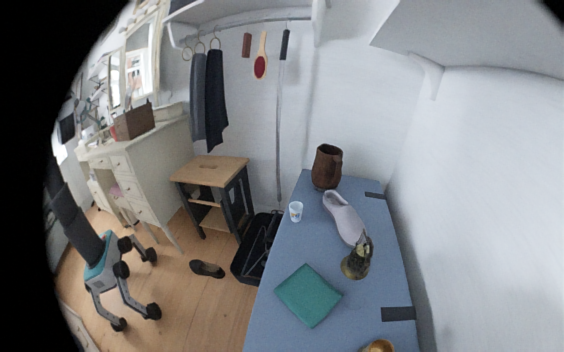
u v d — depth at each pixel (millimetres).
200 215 845
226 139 786
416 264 548
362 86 627
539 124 137
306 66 570
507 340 145
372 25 432
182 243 856
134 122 317
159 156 527
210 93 477
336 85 629
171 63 422
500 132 242
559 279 91
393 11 171
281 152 849
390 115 706
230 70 545
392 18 202
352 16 408
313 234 538
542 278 126
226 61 509
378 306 387
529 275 155
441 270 411
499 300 203
